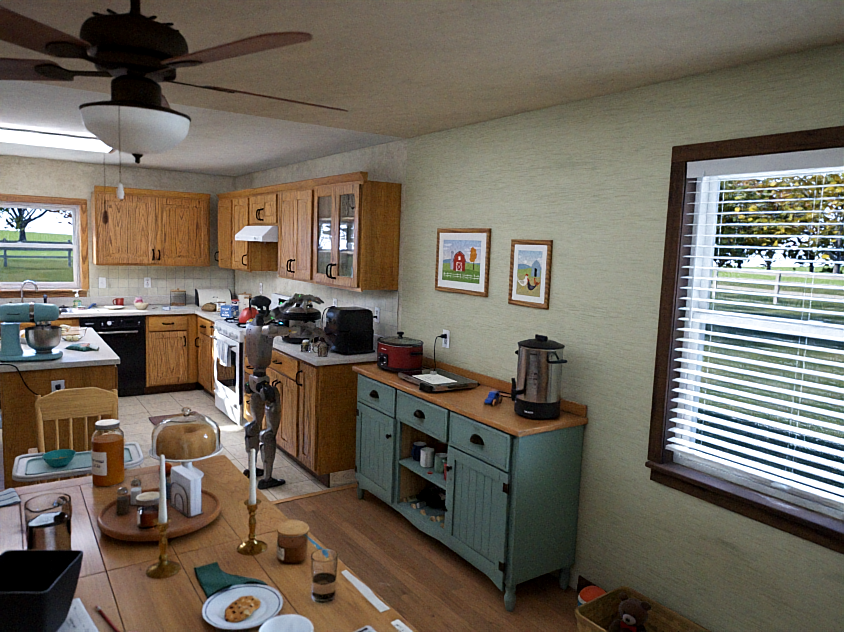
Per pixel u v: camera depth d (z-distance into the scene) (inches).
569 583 124.81
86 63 105.32
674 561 104.85
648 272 107.23
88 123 62.20
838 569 84.06
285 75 108.35
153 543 75.67
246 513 84.83
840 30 77.39
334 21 80.77
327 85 114.26
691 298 99.95
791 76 86.97
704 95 97.72
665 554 106.25
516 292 134.25
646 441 108.67
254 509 74.38
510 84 108.84
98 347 165.01
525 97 117.86
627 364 111.46
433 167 159.06
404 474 146.96
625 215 110.78
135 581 67.27
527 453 112.00
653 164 105.72
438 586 122.87
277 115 143.79
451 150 152.53
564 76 102.55
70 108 144.50
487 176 141.64
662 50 87.54
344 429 170.44
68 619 60.25
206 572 68.95
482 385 143.45
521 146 132.15
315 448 167.28
